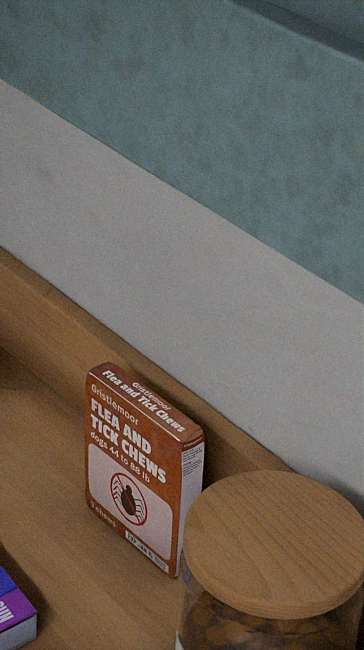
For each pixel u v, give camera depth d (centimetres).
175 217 88.4
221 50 29.2
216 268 86.7
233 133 29.9
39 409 105.5
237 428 90.6
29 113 98.9
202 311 89.8
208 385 92.4
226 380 90.4
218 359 90.3
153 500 88.1
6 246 109.5
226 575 69.2
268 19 27.8
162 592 89.4
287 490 75.1
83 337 100.4
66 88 34.8
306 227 29.0
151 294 94.2
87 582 89.8
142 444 86.6
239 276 85.0
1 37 36.5
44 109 96.9
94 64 33.4
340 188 27.7
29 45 35.5
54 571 90.6
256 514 73.2
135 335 98.0
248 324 86.0
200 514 73.0
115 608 88.0
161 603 88.6
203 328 90.4
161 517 88.2
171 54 30.7
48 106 35.9
